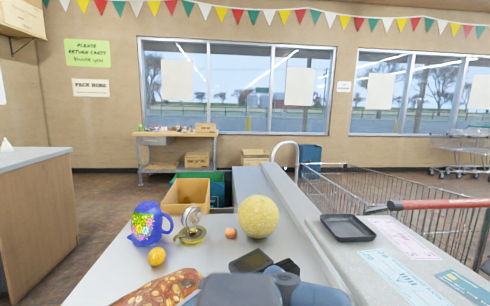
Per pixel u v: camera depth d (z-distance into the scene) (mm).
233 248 676
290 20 3671
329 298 89
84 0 3331
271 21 3646
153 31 3503
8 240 1294
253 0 3560
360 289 352
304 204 917
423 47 3976
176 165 3599
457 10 3911
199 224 806
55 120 3608
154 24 3486
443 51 4026
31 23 2849
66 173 1769
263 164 1521
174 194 1127
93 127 3685
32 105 3338
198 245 686
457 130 4198
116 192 3040
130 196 2923
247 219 682
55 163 1652
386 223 555
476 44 4062
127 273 567
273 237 738
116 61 3532
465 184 3730
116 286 527
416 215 2599
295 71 3936
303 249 680
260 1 3573
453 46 4027
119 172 3862
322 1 3665
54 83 3505
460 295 346
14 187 1329
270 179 1257
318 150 3735
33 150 1663
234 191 1228
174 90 3797
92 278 548
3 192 1262
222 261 619
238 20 3585
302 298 92
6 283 1306
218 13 3542
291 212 867
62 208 1728
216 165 3744
